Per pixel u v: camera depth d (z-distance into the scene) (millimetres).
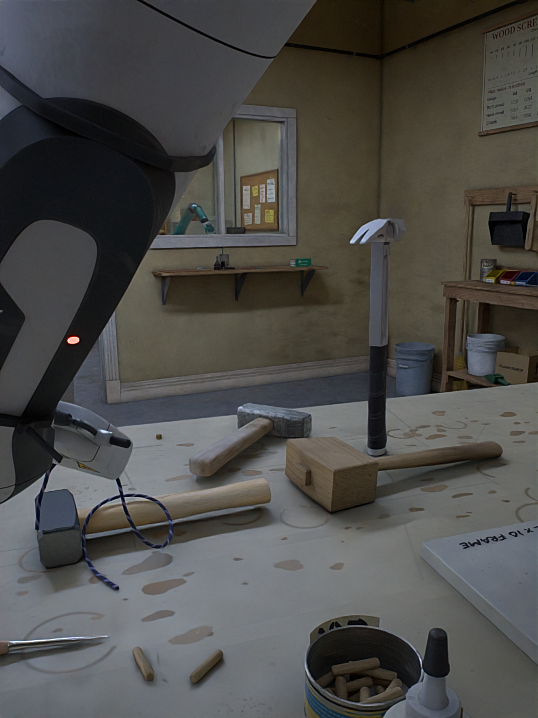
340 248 5014
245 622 564
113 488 863
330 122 4770
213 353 4696
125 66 178
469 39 4010
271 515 778
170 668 503
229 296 4669
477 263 4166
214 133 212
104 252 206
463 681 484
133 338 4406
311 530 738
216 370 4733
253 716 451
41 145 177
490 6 3817
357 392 4647
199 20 176
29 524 755
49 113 172
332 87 4723
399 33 4640
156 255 4369
